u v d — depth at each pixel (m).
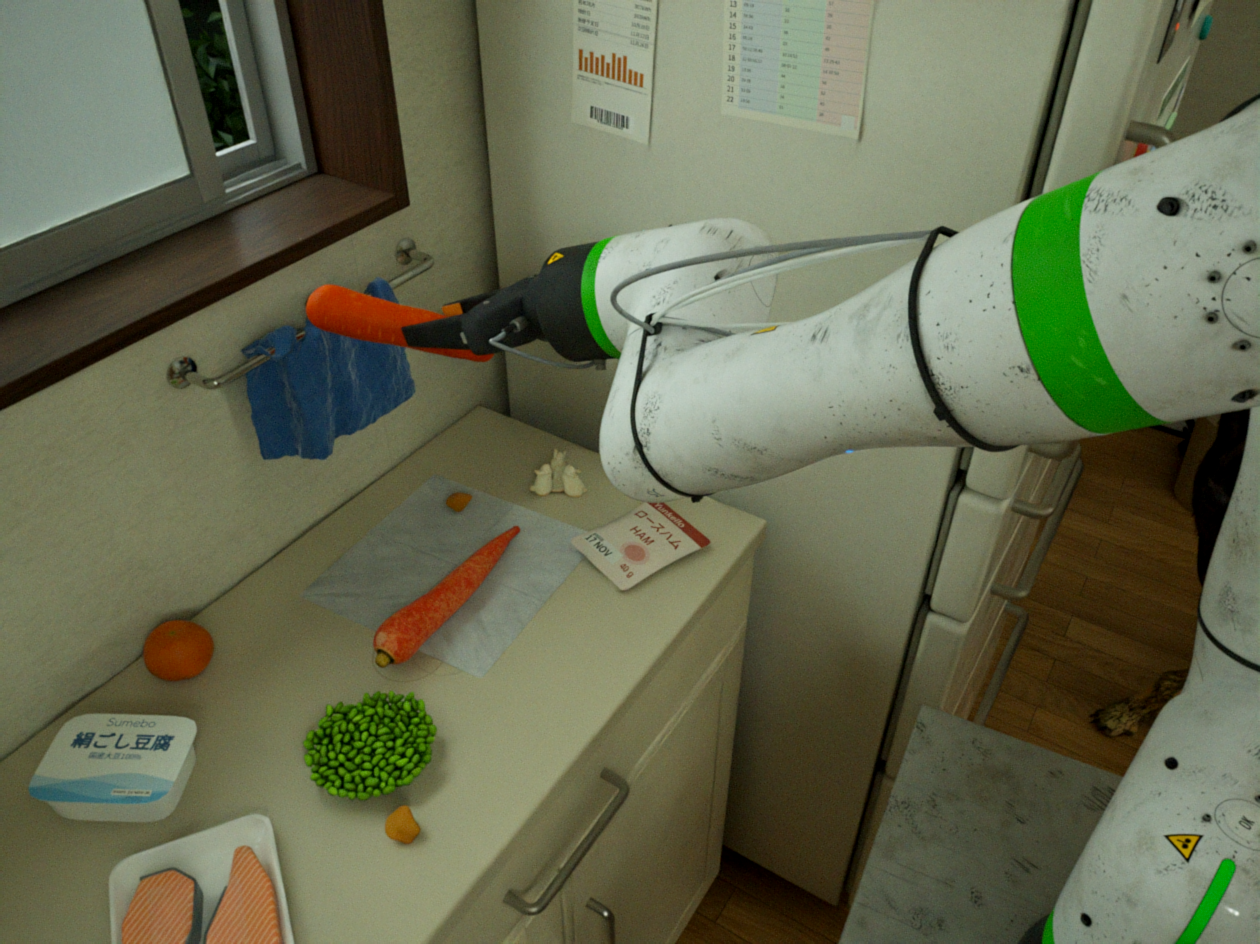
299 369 1.000
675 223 1.102
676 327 0.724
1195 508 1.684
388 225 1.122
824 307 1.056
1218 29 2.570
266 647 1.026
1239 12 2.527
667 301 0.737
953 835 0.840
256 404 1.009
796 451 0.619
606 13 1.007
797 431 0.602
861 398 0.549
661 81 1.018
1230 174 0.386
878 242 0.543
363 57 1.021
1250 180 0.378
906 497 1.130
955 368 0.488
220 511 1.051
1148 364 0.422
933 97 0.881
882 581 1.216
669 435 0.671
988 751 0.908
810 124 0.955
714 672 1.248
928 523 1.133
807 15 0.901
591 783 1.014
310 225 1.037
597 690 0.991
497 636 1.043
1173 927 0.554
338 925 0.797
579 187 1.146
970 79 0.856
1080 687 2.098
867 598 1.245
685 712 1.199
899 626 1.241
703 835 1.503
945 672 1.243
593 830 0.973
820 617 1.308
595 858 1.096
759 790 1.592
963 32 0.839
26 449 0.840
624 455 0.713
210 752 0.923
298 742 0.935
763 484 1.237
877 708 1.341
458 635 1.043
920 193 0.934
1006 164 0.878
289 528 1.151
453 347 0.911
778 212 1.026
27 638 0.901
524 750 0.933
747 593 1.264
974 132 0.878
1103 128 0.822
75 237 0.929
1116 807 0.626
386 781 0.882
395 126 1.066
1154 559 2.416
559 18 1.042
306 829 0.864
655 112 1.041
